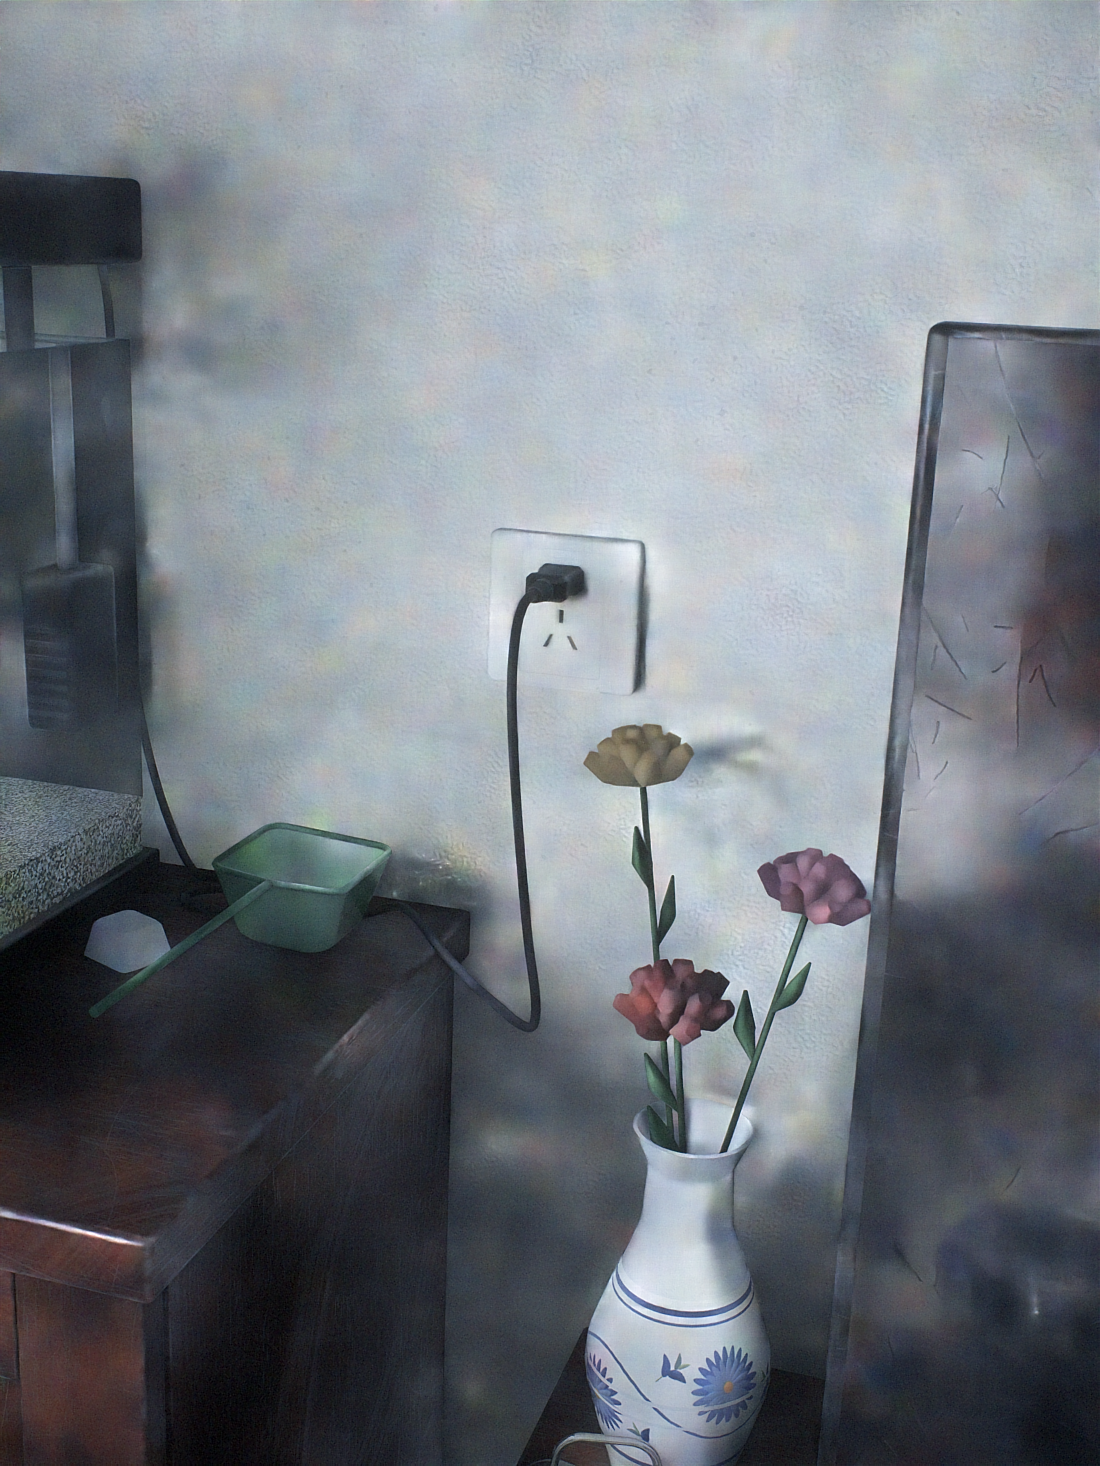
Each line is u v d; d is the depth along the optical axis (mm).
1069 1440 801
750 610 946
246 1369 818
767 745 962
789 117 874
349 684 1030
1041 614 710
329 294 971
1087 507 694
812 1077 1006
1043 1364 795
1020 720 723
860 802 955
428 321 958
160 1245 696
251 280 983
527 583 935
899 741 741
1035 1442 807
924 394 703
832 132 870
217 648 1050
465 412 965
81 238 901
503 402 957
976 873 746
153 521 1041
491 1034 1062
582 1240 1081
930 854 750
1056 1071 758
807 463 916
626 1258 919
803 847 971
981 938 752
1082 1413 796
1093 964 741
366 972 936
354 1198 927
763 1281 1050
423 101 927
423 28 918
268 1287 831
